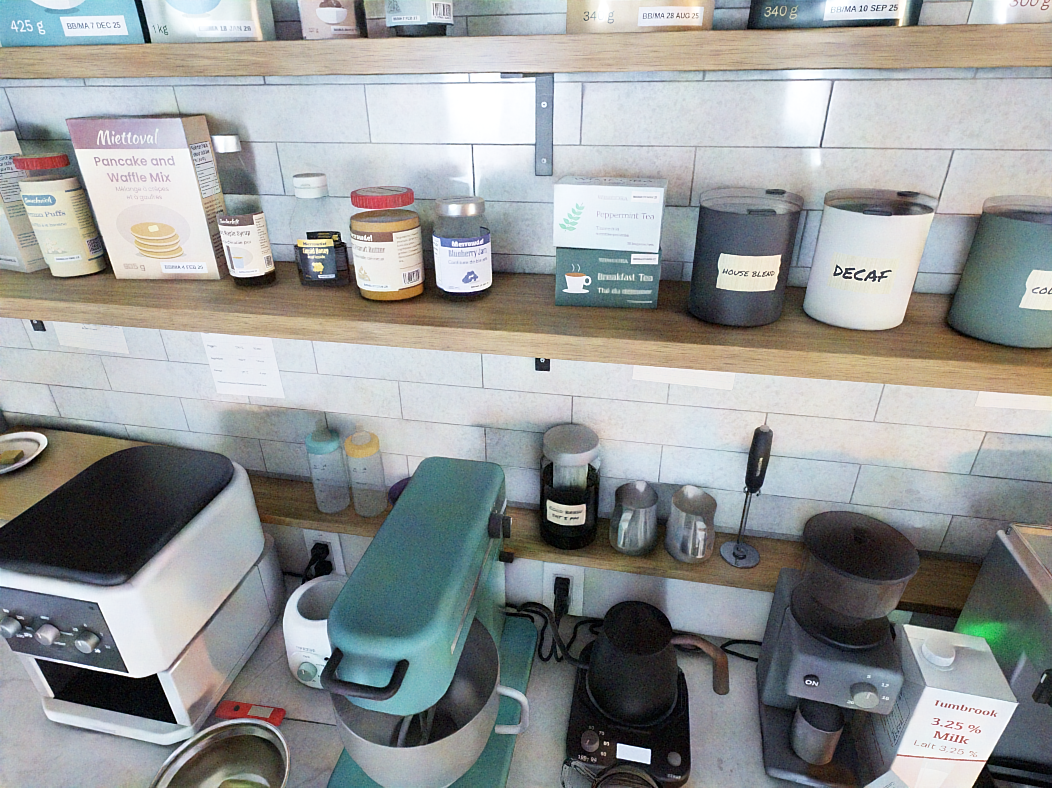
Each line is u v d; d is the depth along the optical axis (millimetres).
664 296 821
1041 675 652
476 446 1088
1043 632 689
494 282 883
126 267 908
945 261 801
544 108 811
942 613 922
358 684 589
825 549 730
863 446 940
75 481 918
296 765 856
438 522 774
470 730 706
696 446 999
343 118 875
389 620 636
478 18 784
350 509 1134
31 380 1238
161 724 880
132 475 931
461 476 861
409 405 1077
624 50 565
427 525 769
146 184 850
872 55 529
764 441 900
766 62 547
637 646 843
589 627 1056
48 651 817
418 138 867
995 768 781
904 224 649
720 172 808
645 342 689
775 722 881
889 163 764
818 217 808
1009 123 721
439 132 857
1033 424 873
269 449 1191
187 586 843
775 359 667
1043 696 636
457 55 595
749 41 542
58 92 945
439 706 875
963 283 690
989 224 649
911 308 770
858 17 585
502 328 725
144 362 1156
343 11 684
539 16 769
